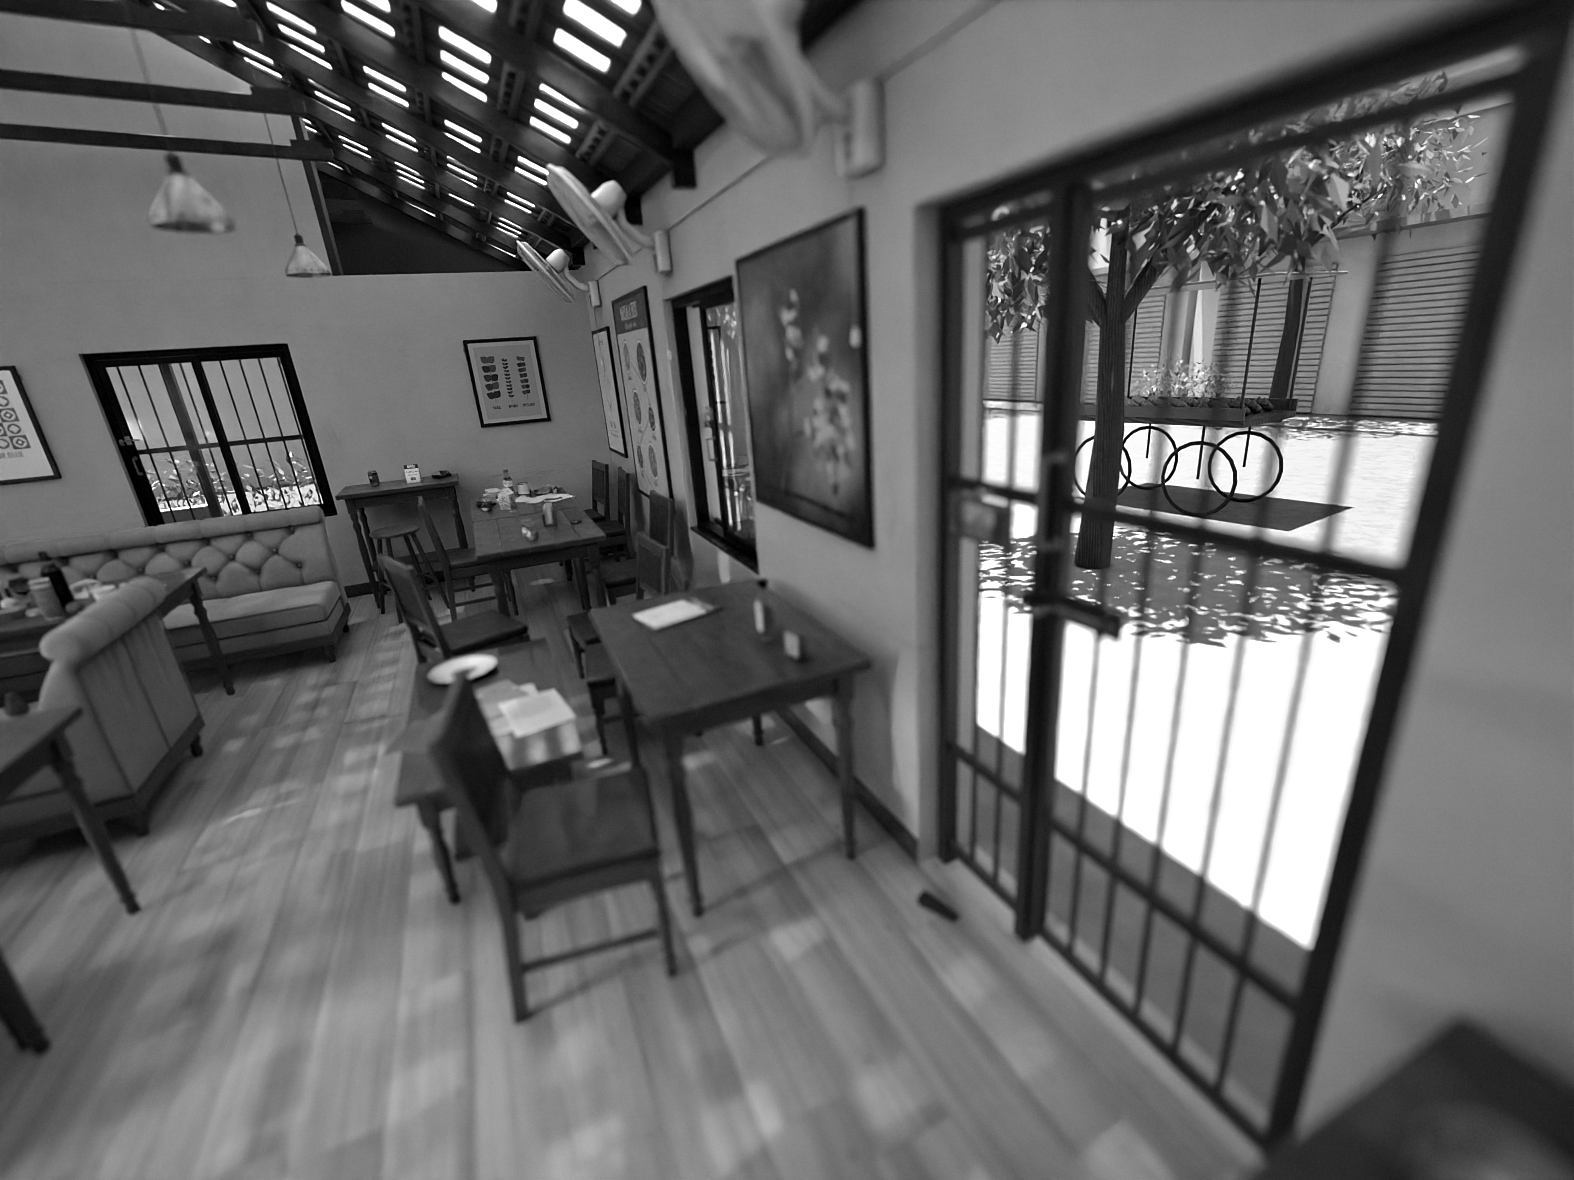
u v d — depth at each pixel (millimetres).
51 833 2655
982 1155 1506
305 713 3773
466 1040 1852
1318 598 1116
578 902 2301
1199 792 2619
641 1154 1555
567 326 5854
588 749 3215
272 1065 1822
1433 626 901
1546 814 835
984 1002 1852
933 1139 1543
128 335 4767
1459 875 929
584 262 5588
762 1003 1896
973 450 1971
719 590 2853
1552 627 798
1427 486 947
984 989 1889
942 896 2215
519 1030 1869
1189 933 1480
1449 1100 837
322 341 5210
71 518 4914
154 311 4786
